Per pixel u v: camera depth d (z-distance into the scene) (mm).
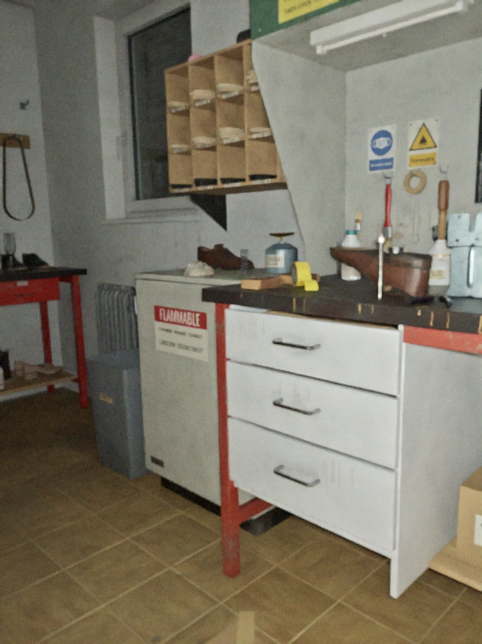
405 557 1257
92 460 2523
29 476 2371
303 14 1321
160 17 2650
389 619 1463
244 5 2115
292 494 1410
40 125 3417
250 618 1471
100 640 1409
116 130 3026
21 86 3308
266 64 1495
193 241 2531
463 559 1346
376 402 1187
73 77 3083
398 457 1183
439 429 1314
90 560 1754
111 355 2511
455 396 1361
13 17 3232
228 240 2362
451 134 1544
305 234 1698
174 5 2550
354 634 1412
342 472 1281
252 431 1486
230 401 1534
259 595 1570
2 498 2178
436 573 1653
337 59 1623
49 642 1406
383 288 1309
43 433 2877
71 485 2278
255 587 1605
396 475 1186
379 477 1208
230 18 2176
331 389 1271
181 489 2154
